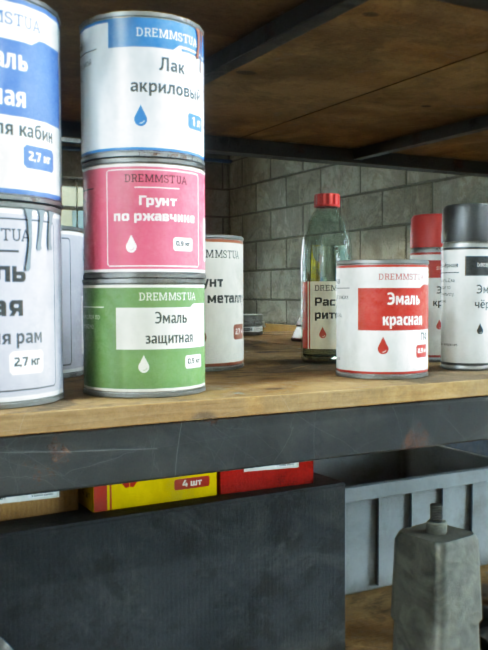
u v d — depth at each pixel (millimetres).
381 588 1675
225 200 6036
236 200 5951
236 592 1270
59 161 736
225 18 1064
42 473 671
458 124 1719
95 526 1150
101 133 744
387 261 889
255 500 1282
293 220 5278
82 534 1140
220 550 1253
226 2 1006
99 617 1157
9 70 673
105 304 749
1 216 671
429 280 1117
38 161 697
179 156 750
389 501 1672
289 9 1031
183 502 1243
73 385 851
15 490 661
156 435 718
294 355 1243
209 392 787
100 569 1156
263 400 764
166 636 1211
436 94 1479
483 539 1803
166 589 1209
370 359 898
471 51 1215
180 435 729
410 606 1014
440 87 1429
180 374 758
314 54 1227
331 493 1356
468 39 1157
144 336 743
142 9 1029
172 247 750
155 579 1199
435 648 989
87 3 1007
